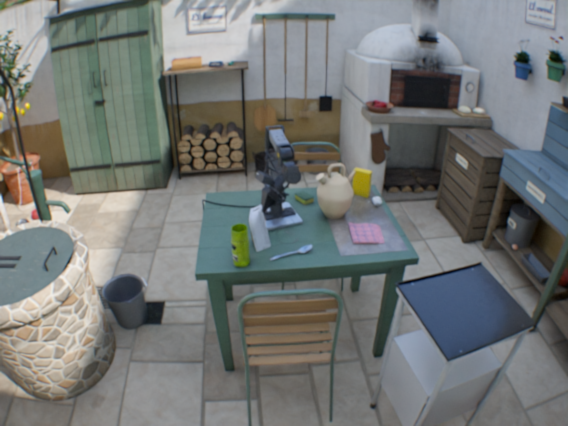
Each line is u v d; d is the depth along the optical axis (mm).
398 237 1883
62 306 1614
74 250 1817
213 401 1885
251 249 1798
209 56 3878
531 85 2718
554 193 2120
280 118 4327
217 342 2251
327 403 1887
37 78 3640
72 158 3631
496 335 1176
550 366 1935
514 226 2719
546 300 2069
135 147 3684
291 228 1951
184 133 3971
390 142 4161
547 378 1859
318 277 1806
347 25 3865
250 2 3635
